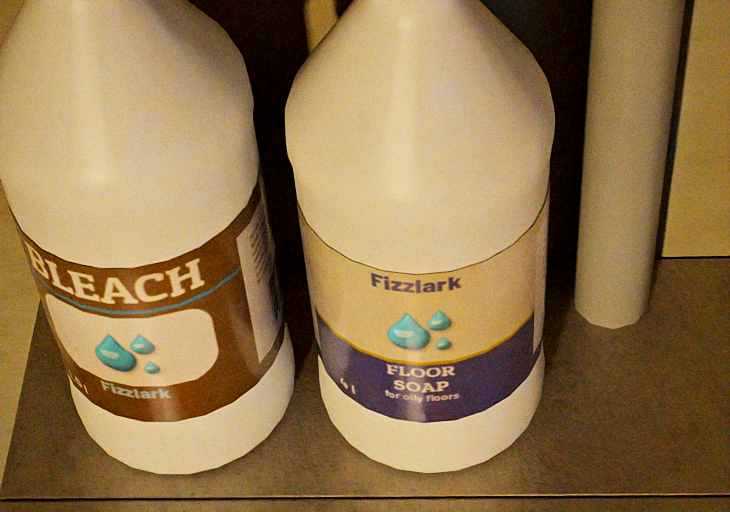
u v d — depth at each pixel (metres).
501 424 0.606
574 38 0.590
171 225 0.516
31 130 0.495
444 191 0.495
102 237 0.514
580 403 0.637
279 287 0.604
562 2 0.577
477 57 0.489
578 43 0.592
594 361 0.650
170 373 0.571
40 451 0.637
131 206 0.502
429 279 0.525
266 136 0.635
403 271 0.523
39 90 0.490
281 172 0.650
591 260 0.634
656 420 0.629
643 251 0.626
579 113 0.620
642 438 0.624
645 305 0.661
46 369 0.664
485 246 0.520
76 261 0.528
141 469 0.623
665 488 0.609
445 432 0.595
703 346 0.651
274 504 0.614
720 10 0.578
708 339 0.653
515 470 0.618
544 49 0.595
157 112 0.492
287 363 0.629
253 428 0.617
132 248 0.519
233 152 0.517
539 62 0.600
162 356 0.563
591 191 0.606
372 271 0.527
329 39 0.507
